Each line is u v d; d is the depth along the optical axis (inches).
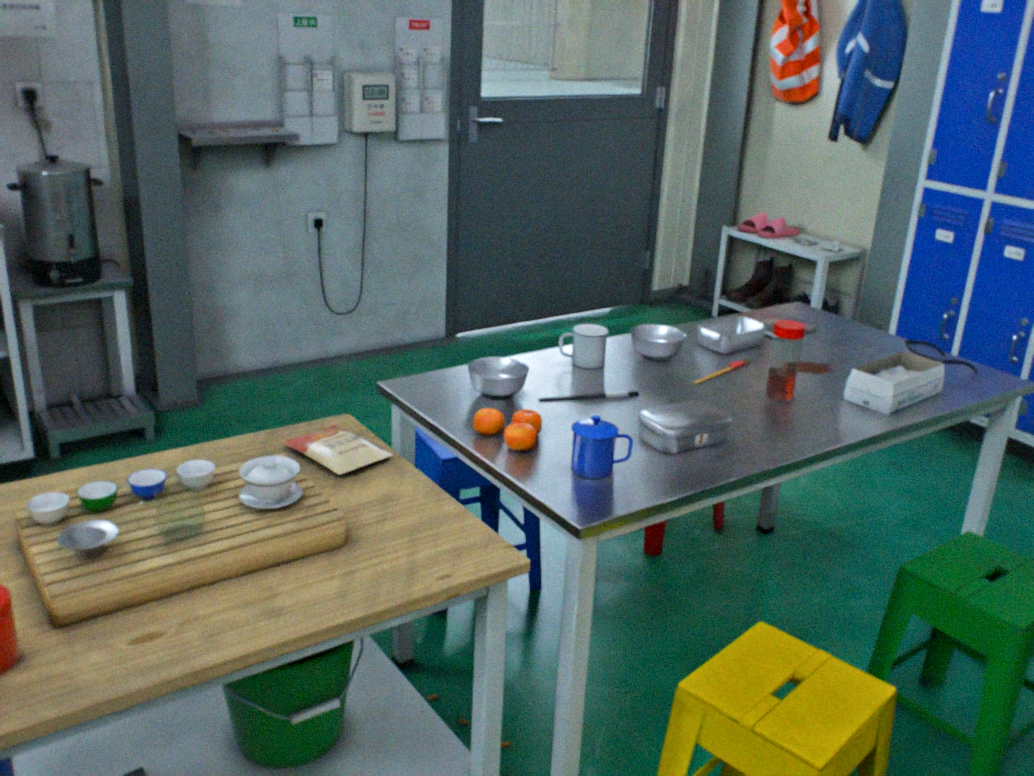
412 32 165.32
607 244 205.14
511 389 84.06
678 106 204.65
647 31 193.58
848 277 193.21
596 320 203.97
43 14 134.46
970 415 92.26
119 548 60.08
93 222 136.28
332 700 70.90
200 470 68.37
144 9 132.16
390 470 76.36
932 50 164.42
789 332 85.02
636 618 107.25
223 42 148.90
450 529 68.50
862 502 134.71
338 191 167.33
